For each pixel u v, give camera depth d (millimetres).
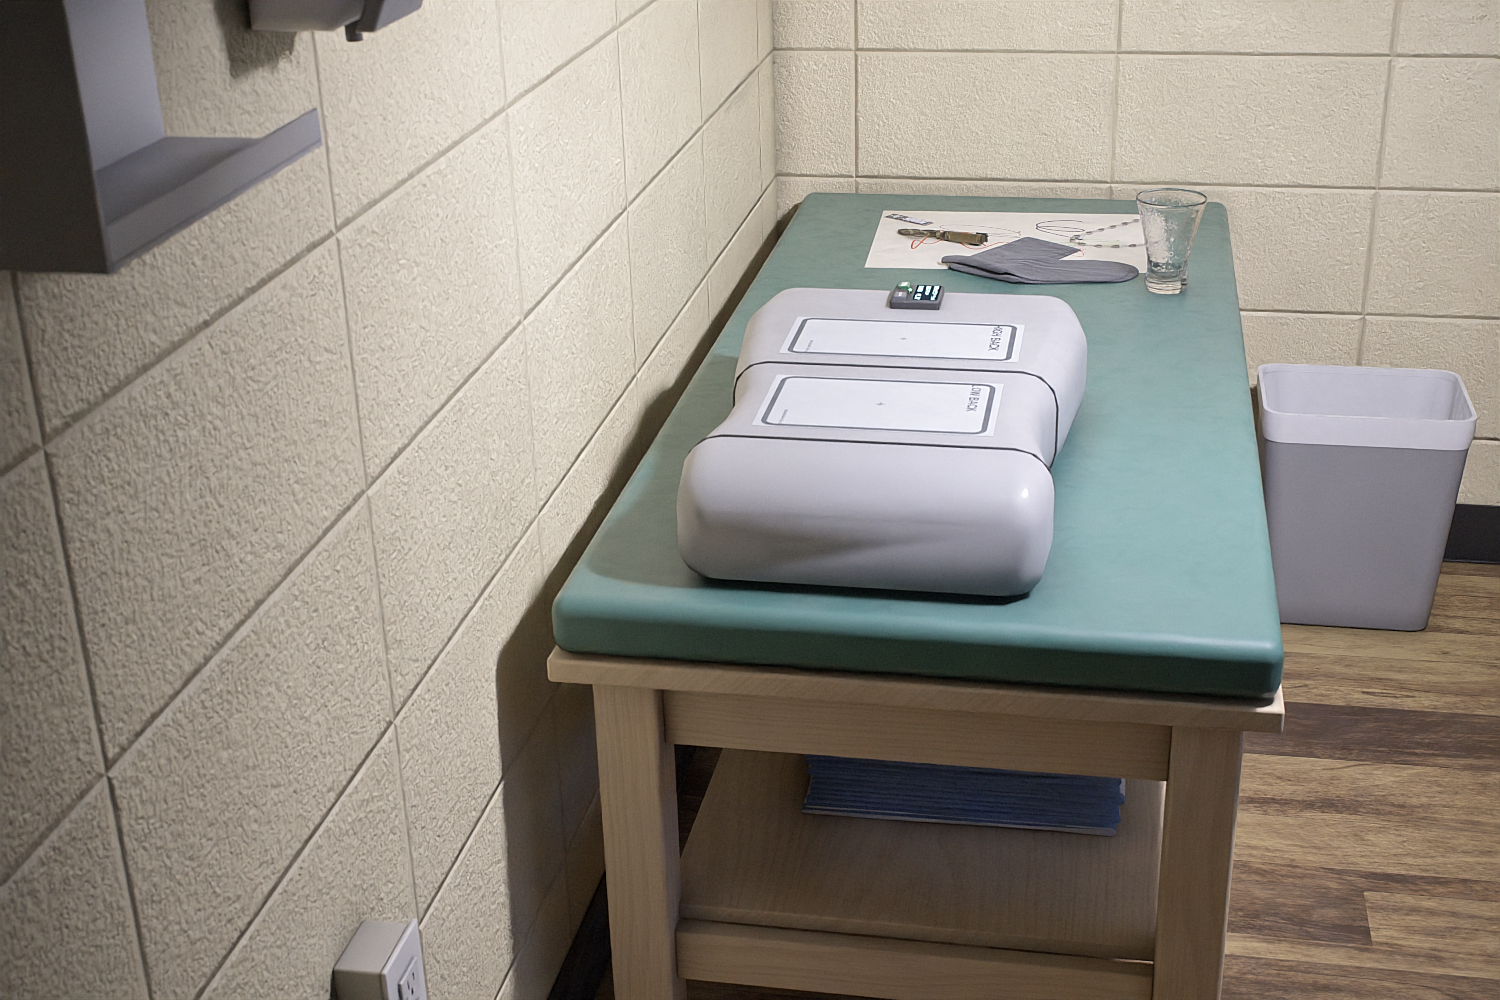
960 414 1837
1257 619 1696
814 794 2132
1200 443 2069
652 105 2280
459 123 1624
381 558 1502
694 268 2552
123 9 1068
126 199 990
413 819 1604
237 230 1227
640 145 2234
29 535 1009
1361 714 2725
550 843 2016
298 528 1344
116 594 1101
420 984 1510
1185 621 1696
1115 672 1686
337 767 1437
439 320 1602
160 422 1141
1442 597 3048
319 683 1395
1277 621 1707
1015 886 2001
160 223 924
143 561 1130
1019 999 1929
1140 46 2928
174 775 1182
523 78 1789
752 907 1979
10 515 990
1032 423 1848
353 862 1478
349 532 1435
